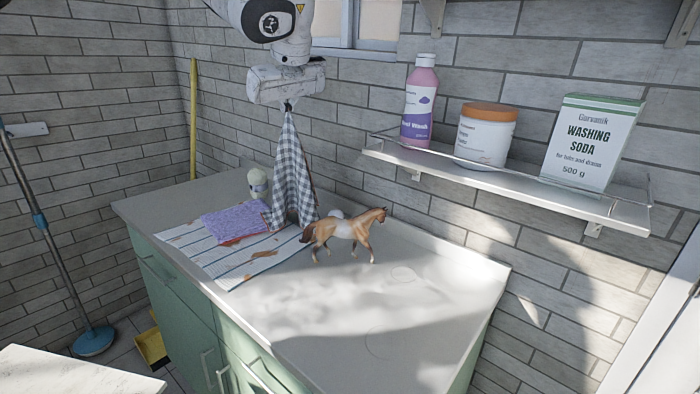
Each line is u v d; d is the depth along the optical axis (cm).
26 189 115.9
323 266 81.4
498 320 85.3
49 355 59.7
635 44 52.5
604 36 54.5
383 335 63.1
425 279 78.9
